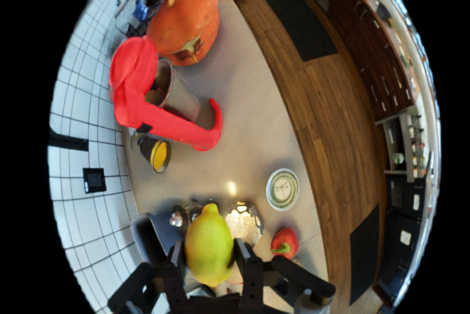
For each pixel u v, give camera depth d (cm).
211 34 34.9
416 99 34.4
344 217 114.4
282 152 39.6
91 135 25.6
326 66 123.6
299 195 38.5
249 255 10.2
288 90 126.5
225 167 40.9
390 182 93.5
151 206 42.9
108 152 34.8
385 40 49.3
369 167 113.3
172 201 42.1
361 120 116.9
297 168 39.0
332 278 110.2
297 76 126.2
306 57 125.9
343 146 118.5
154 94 23.1
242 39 42.5
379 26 47.9
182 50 32.6
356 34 87.5
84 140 21.1
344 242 112.2
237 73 42.0
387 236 90.6
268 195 37.6
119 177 38.7
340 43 122.7
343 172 117.3
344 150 118.2
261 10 134.0
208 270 9.6
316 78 124.3
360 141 116.2
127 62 9.8
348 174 116.5
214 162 41.3
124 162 43.8
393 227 79.2
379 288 75.2
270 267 9.1
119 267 22.4
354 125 117.8
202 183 41.3
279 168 39.5
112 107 39.9
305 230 37.7
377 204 108.3
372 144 113.8
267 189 37.4
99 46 25.4
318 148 121.3
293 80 126.4
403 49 36.4
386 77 69.4
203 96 42.6
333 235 114.7
